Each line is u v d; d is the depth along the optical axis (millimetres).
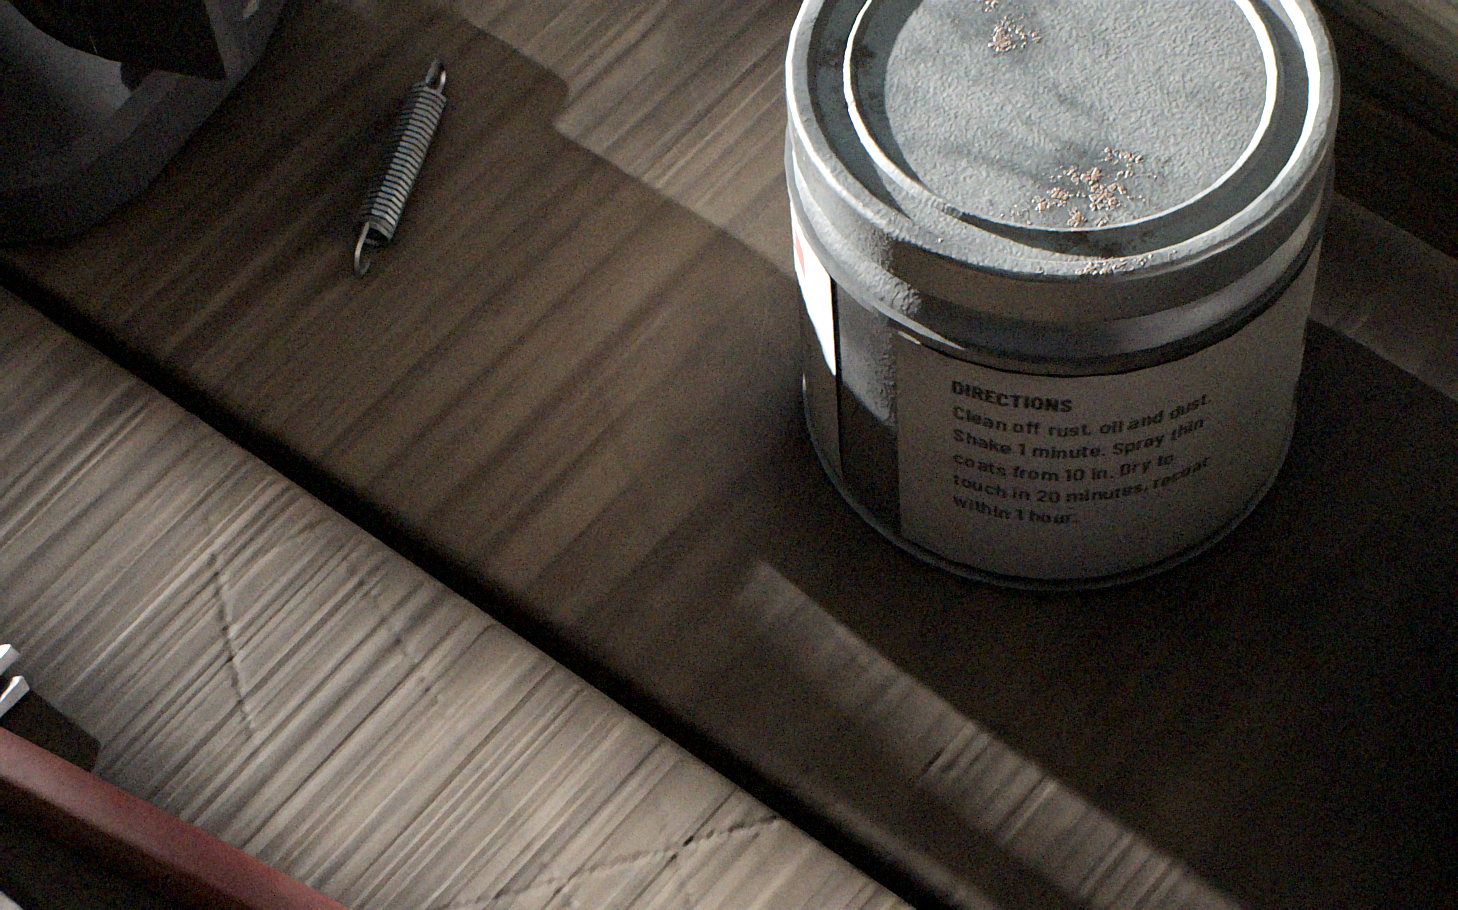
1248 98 368
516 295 458
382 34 487
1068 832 405
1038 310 363
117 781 426
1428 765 402
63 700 434
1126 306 361
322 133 478
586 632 428
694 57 476
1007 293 361
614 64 477
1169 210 361
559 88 476
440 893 412
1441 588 415
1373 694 408
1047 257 360
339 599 436
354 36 487
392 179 463
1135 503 401
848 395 406
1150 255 357
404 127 468
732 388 445
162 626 438
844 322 391
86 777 414
